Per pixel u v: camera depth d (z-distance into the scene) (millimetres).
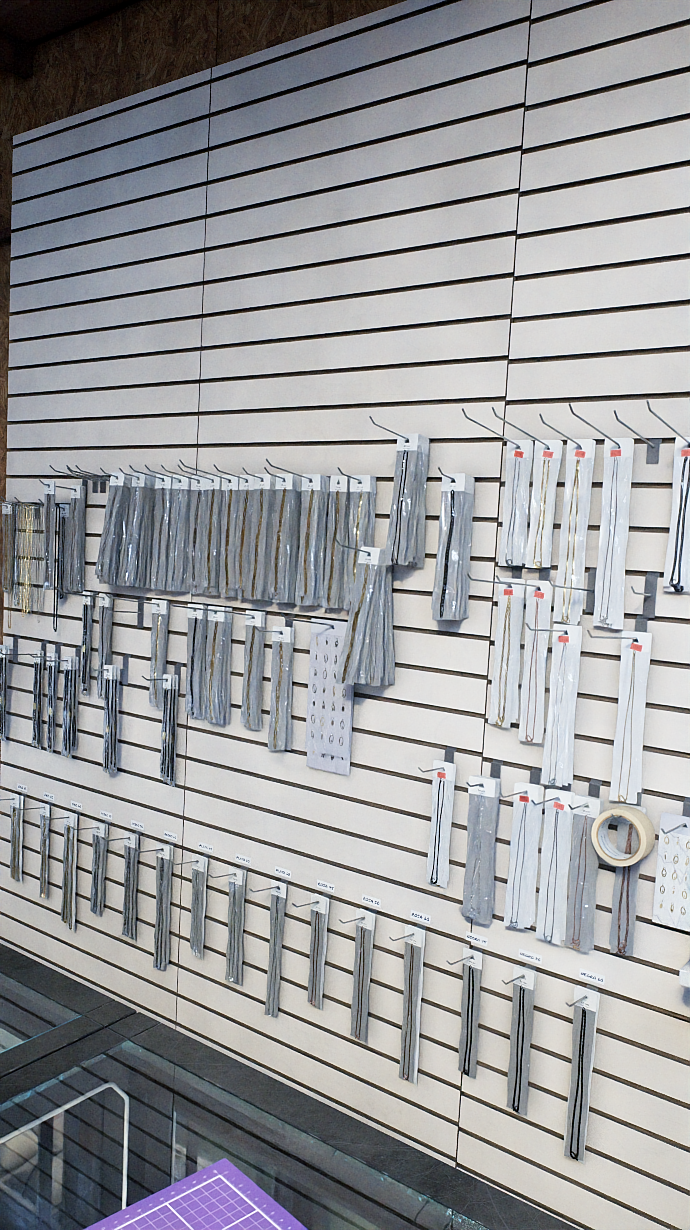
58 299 2658
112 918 2628
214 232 2298
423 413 1972
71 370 2637
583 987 1798
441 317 1937
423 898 2020
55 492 2522
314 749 2152
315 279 2123
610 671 1757
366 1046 2141
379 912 2104
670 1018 1717
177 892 2469
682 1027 1704
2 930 2942
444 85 1925
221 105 2269
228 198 2267
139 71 2487
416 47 1946
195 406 2360
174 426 2406
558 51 1768
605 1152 1801
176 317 2387
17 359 2780
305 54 2115
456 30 1891
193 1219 713
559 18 1764
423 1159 798
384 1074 2099
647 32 1682
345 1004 2171
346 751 2096
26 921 2866
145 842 2534
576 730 1801
